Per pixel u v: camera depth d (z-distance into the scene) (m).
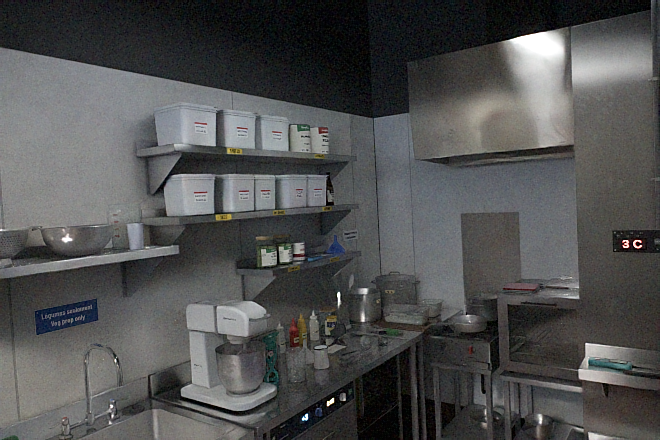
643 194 1.571
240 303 2.266
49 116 2.054
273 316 3.128
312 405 2.355
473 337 3.268
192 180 2.351
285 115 3.256
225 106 2.835
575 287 3.047
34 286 1.996
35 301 1.998
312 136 3.189
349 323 3.462
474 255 3.741
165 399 2.348
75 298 2.128
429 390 4.033
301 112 3.391
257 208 2.720
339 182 3.743
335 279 3.572
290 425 2.224
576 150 1.670
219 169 2.791
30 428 1.952
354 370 2.603
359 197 3.966
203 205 2.402
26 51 1.987
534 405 3.572
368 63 4.113
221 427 2.022
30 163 1.992
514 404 3.594
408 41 3.933
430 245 3.944
